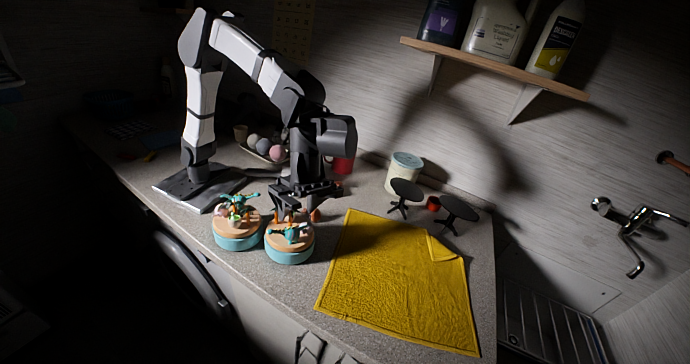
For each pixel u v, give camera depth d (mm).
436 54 548
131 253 1312
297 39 887
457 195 866
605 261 705
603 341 765
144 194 577
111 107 847
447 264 587
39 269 940
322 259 534
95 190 1093
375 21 732
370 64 811
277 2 846
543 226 770
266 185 721
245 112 953
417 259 585
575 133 606
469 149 787
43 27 674
